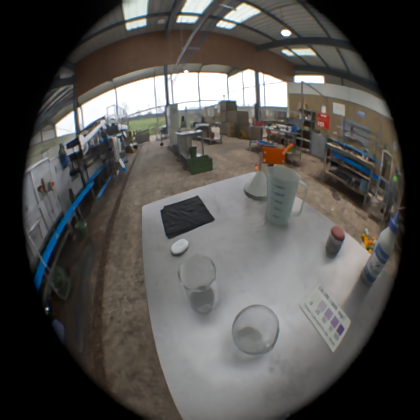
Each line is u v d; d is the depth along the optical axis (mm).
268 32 4445
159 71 13510
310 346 148
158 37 4297
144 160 5864
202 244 424
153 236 462
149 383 473
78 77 2890
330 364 91
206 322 240
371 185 2612
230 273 336
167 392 445
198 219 516
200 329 227
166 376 139
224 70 17133
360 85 3410
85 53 2269
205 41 5450
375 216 1467
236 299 278
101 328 729
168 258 384
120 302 1026
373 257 166
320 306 208
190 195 678
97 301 956
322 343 140
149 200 2700
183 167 4171
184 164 4417
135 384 423
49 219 995
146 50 4426
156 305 267
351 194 2273
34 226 516
